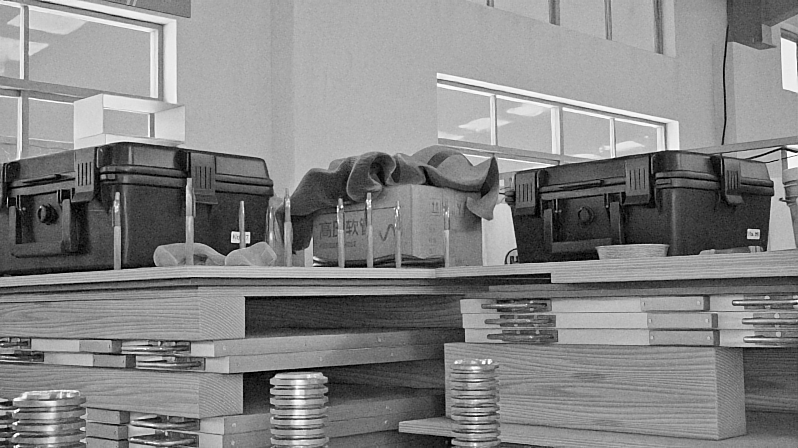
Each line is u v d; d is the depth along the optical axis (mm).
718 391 1654
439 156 2951
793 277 1595
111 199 2020
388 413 2007
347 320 2457
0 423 2129
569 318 1885
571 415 1835
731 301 1683
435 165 2949
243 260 1883
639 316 1788
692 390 1677
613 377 1779
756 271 1595
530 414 1897
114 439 1950
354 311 2442
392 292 2055
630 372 1757
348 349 1946
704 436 1660
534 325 1928
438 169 2930
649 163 2287
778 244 5566
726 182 2337
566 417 1843
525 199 2539
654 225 2301
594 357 1807
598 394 1799
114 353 1996
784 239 5545
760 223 2468
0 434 2144
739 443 1615
